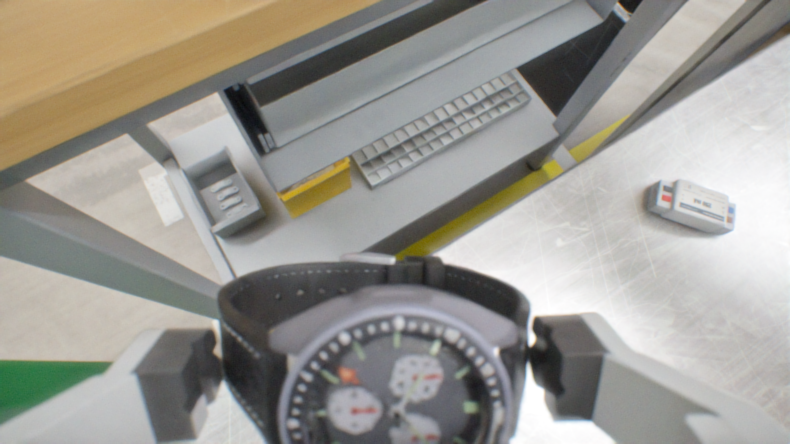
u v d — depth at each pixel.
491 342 0.077
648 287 0.328
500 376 0.074
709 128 0.378
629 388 0.081
